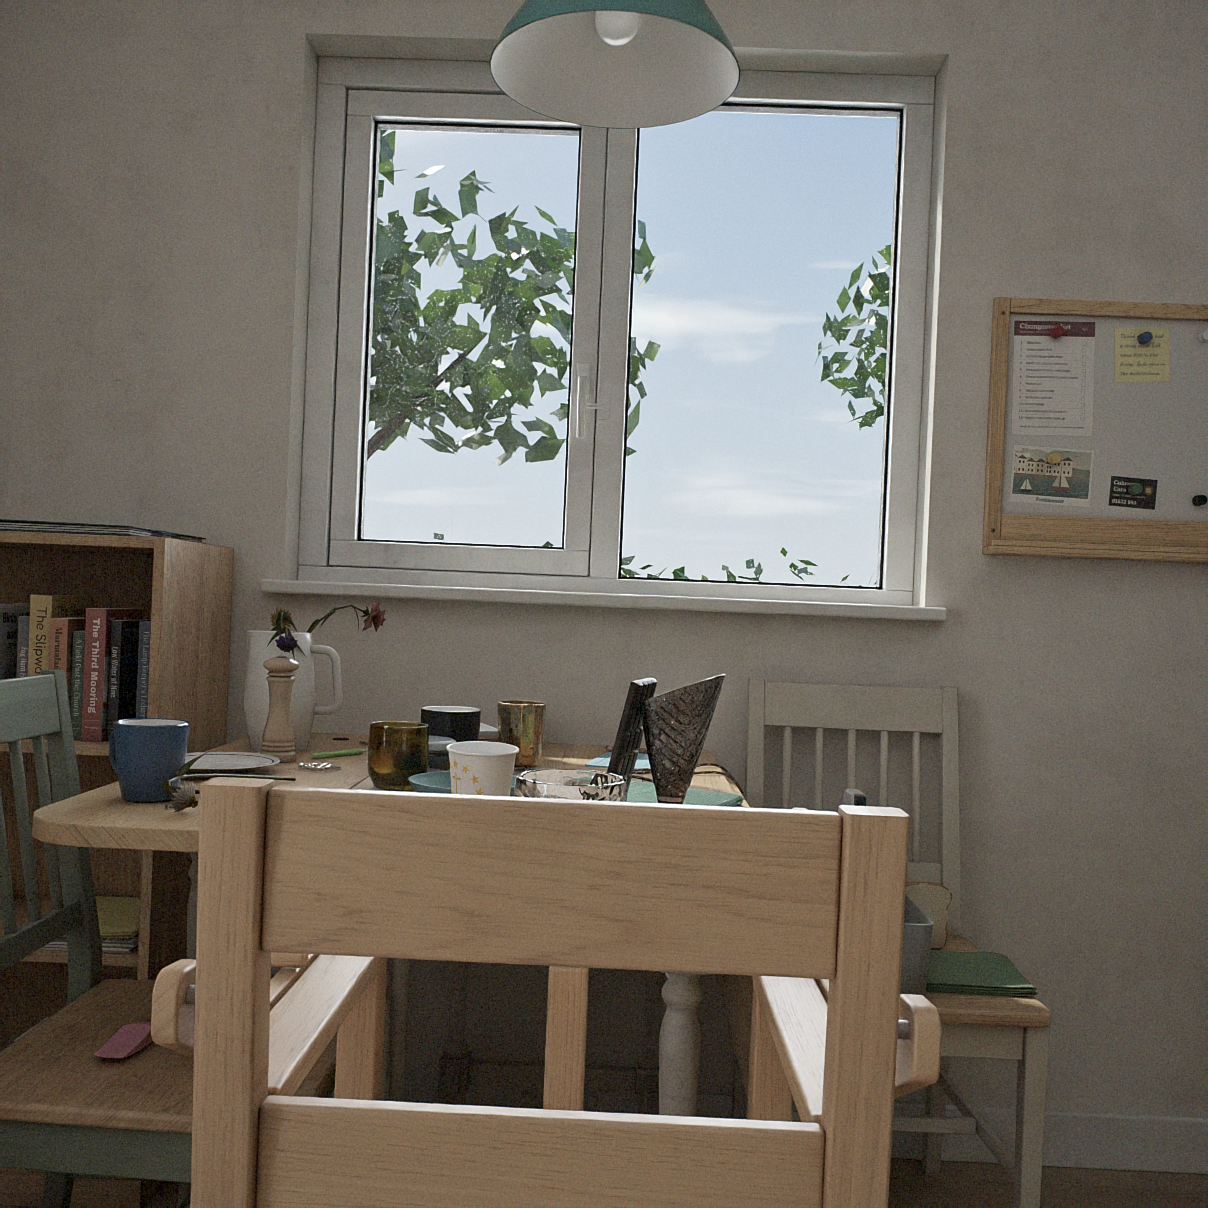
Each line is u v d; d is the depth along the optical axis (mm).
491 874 584
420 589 2079
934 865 2014
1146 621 2102
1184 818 2103
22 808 1449
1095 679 2104
